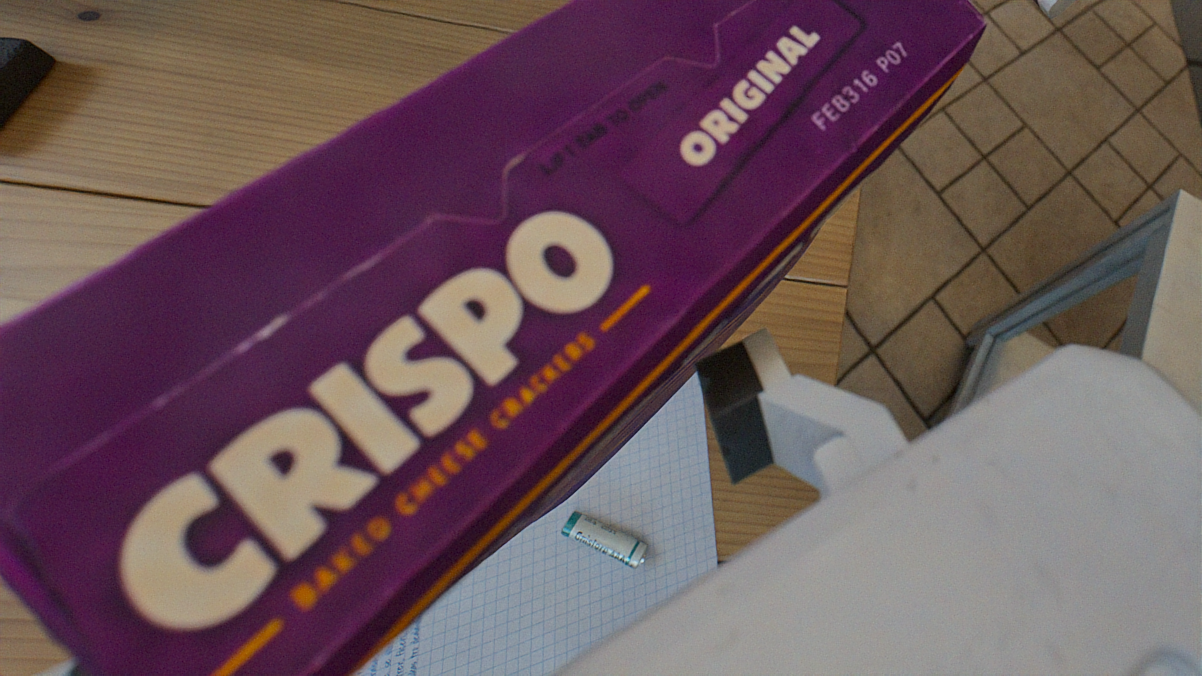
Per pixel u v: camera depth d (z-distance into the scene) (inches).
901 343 48.90
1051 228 58.06
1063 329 53.15
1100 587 3.05
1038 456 3.66
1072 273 35.40
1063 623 2.93
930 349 49.26
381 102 16.74
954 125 61.27
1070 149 63.55
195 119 15.35
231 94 15.86
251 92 16.01
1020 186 59.57
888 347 48.47
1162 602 2.98
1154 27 77.14
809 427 4.42
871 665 2.84
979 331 47.31
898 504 3.46
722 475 14.45
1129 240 30.49
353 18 17.73
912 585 3.11
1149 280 26.44
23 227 13.41
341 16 17.66
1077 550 3.20
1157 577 3.07
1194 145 68.50
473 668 11.80
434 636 11.88
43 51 14.84
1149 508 3.36
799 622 3.00
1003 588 3.07
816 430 4.39
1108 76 70.50
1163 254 26.37
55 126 14.50
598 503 13.56
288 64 16.61
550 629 12.35
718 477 14.41
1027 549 3.22
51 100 14.75
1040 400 3.99
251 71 16.27
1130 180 63.55
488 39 18.49
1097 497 3.43
